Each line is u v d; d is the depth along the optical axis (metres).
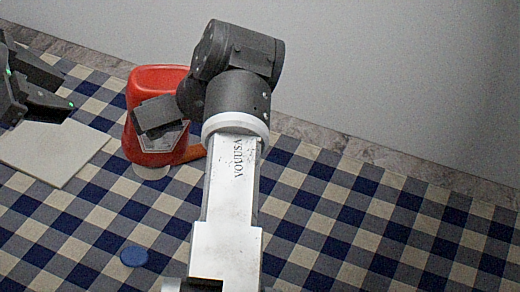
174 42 1.551
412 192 1.330
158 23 1.548
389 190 1.334
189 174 1.364
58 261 1.202
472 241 1.236
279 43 0.772
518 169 1.315
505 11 1.208
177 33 1.537
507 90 1.263
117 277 1.179
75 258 1.208
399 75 1.349
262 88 0.729
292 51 1.431
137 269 1.192
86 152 1.393
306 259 1.211
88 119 1.479
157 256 1.214
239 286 0.601
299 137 1.447
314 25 1.386
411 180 1.354
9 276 1.175
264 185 1.344
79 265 1.196
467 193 1.327
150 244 1.234
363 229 1.261
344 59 1.387
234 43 0.749
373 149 1.421
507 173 1.329
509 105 1.273
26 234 1.245
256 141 0.697
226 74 0.735
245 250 0.621
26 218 1.273
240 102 0.709
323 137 1.447
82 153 1.390
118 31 1.606
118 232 1.253
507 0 1.199
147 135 0.912
